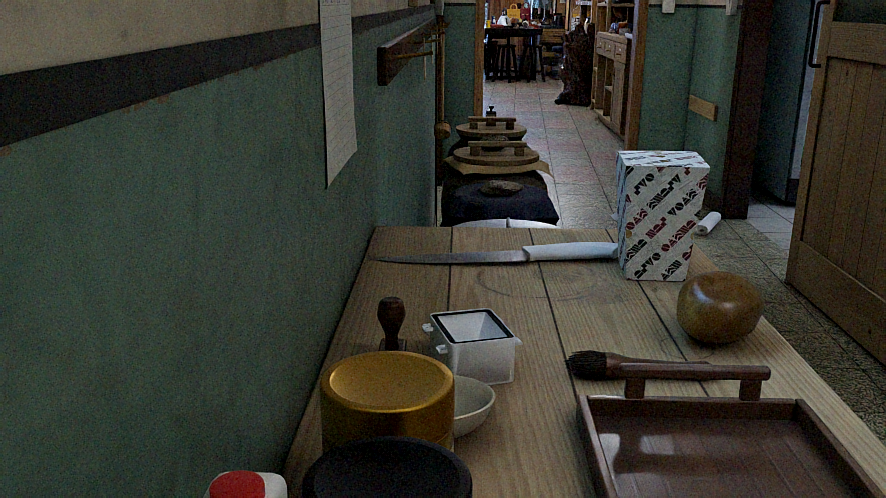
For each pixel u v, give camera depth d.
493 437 0.655
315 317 0.753
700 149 4.907
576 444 0.645
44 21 0.261
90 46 0.293
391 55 1.323
